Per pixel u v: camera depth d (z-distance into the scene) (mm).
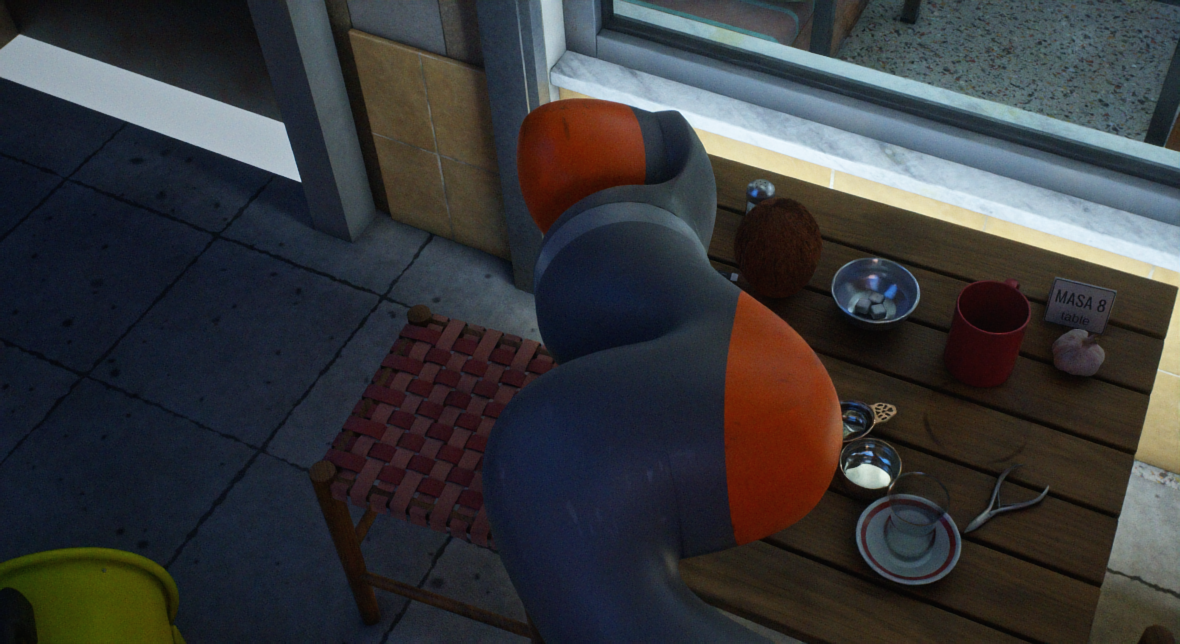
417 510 1780
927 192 2026
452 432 1869
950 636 1324
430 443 1852
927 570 1361
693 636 743
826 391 798
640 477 757
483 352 1951
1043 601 1346
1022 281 1626
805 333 1585
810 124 2110
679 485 758
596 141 1094
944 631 1328
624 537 757
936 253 1662
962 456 1463
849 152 2065
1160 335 1564
